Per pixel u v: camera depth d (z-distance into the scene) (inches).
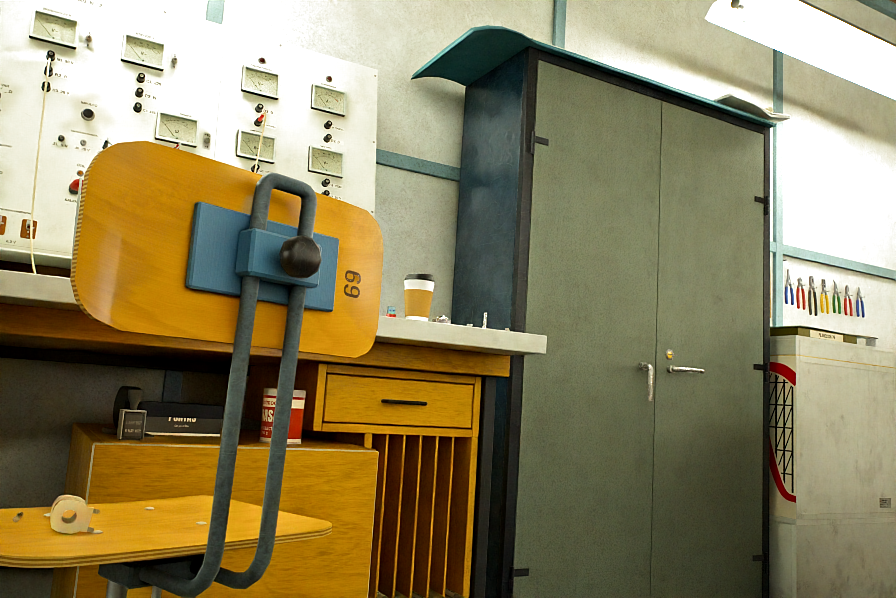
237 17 86.71
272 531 28.55
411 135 96.38
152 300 26.05
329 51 91.92
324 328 31.64
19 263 72.23
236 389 27.39
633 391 89.74
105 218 25.27
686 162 97.74
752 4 102.29
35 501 72.54
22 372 73.01
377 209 93.07
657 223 94.22
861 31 109.66
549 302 84.95
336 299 32.22
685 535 91.62
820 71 139.74
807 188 134.64
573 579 83.01
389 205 93.93
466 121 98.15
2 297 46.11
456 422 67.43
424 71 93.49
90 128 71.11
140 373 78.15
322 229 31.78
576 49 111.25
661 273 93.75
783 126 132.98
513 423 81.11
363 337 33.70
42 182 67.94
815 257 132.72
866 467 105.49
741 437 97.94
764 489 99.13
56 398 74.21
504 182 88.00
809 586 97.41
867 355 108.10
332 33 92.34
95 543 28.07
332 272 31.56
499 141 90.15
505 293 84.86
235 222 28.11
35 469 72.78
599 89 91.60
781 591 98.02
